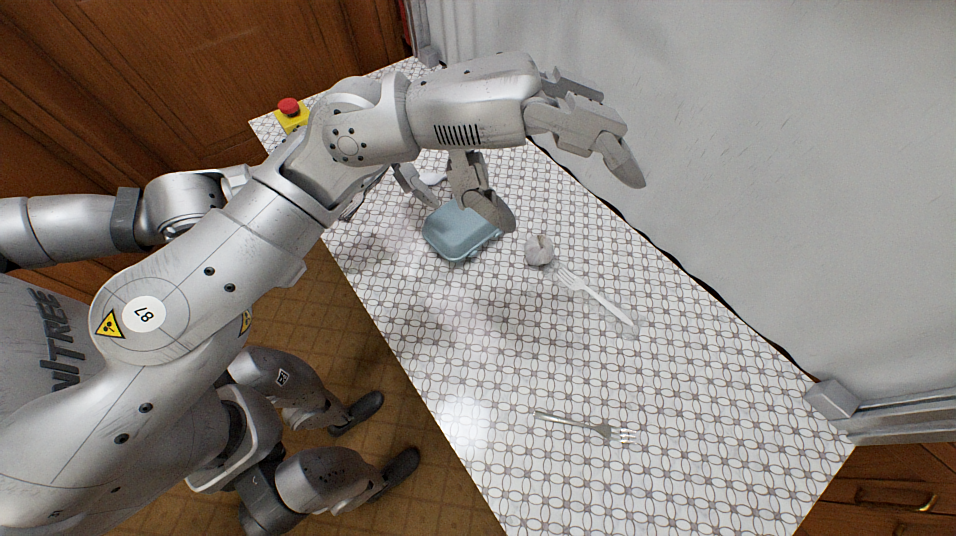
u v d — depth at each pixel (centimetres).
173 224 36.7
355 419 120.3
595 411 52.7
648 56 49.7
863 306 44.7
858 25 32.7
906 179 35.3
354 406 121.7
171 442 35.5
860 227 40.4
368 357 135.0
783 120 41.1
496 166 77.8
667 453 50.0
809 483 48.3
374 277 63.9
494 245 67.4
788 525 46.0
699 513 46.6
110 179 116.8
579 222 70.2
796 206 44.9
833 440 51.0
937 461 58.4
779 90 39.5
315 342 137.9
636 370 55.8
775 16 37.0
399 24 138.9
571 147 21.6
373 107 21.6
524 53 23.5
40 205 33.0
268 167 23.5
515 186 74.9
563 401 53.4
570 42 59.5
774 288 52.7
